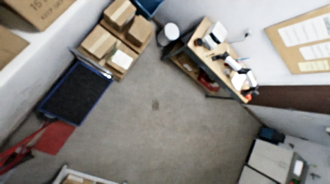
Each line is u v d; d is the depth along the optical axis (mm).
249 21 1347
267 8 1162
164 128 2282
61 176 1449
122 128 1961
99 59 1420
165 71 2268
